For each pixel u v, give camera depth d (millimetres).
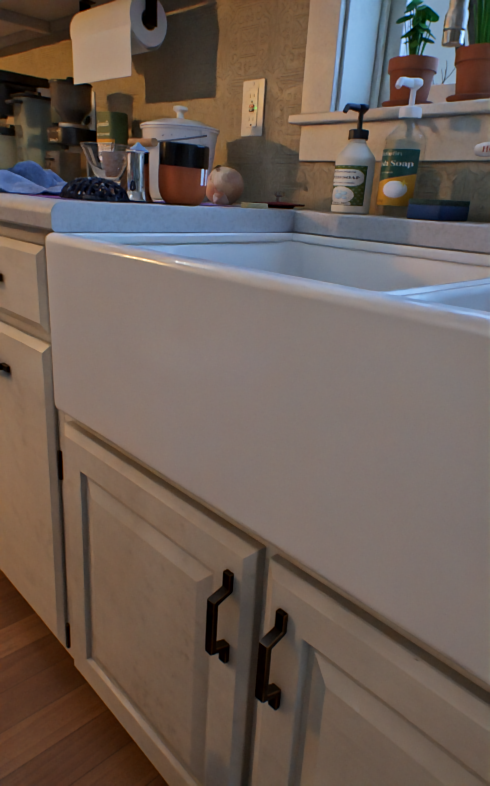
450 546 400
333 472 466
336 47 1106
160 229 876
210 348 552
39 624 1285
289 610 566
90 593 930
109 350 693
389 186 972
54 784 956
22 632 1260
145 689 832
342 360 438
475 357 362
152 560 749
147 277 607
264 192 1326
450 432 384
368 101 1198
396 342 401
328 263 1019
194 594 690
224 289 521
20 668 1169
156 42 1371
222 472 574
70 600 1031
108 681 931
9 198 851
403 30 1142
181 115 1274
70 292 738
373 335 414
